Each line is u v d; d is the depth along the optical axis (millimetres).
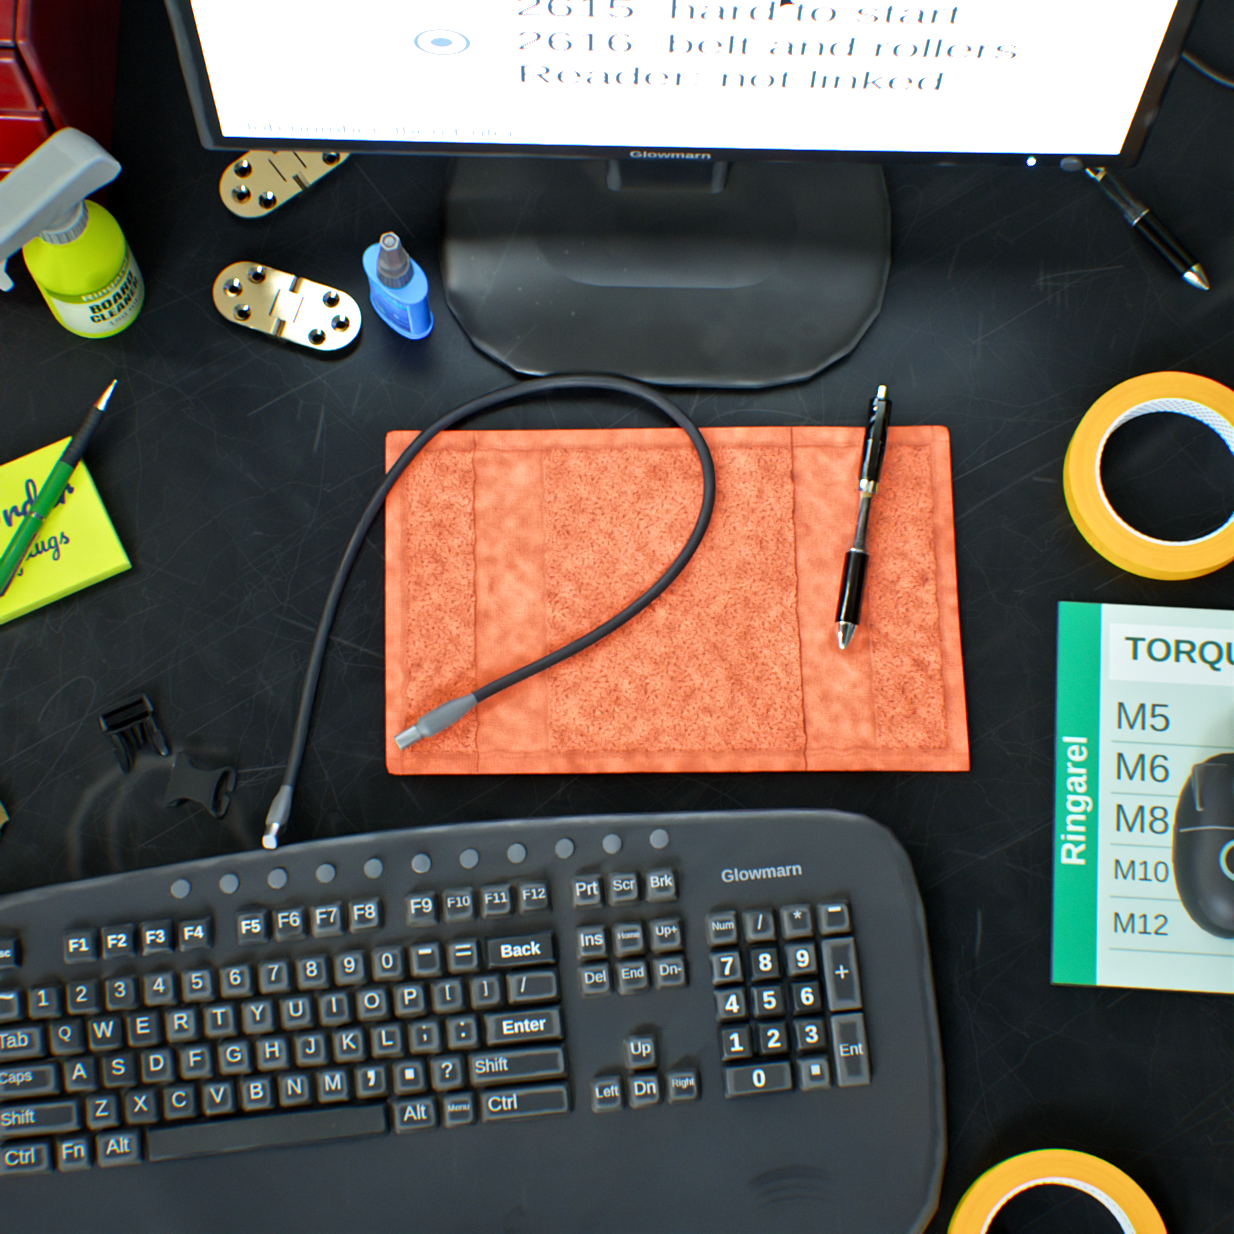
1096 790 1549
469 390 1596
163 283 1608
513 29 1395
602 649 1562
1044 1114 1516
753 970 1506
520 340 1589
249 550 1576
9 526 1567
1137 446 1594
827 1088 1504
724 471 1584
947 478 1584
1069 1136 1514
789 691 1558
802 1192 1494
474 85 1447
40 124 1475
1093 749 1554
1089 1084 1520
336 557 1575
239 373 1597
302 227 1615
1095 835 1544
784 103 1459
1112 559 1574
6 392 1593
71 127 1502
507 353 1590
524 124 1483
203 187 1620
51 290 1527
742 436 1588
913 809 1549
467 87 1449
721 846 1522
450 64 1428
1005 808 1550
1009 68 1423
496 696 1556
